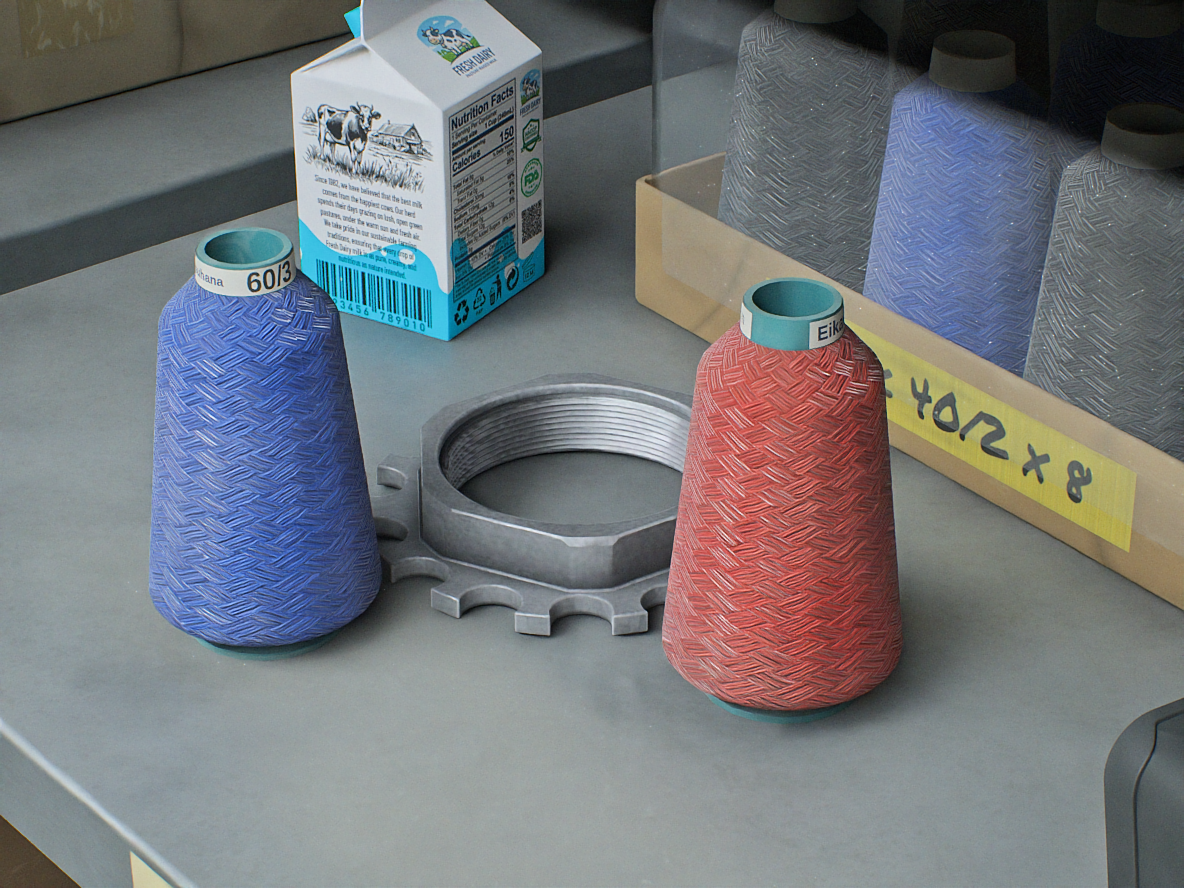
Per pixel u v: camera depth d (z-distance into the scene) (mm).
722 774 789
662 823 771
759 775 789
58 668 834
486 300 1018
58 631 850
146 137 1154
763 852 760
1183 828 673
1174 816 675
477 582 857
